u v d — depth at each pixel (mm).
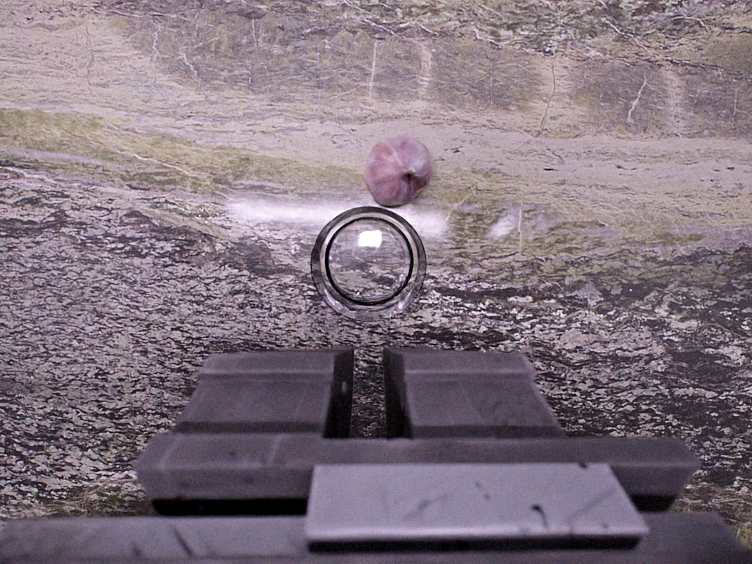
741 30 291
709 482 330
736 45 292
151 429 321
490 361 66
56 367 315
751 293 313
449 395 61
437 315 313
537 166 301
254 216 303
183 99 294
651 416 324
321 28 289
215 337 313
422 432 54
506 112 296
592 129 298
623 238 307
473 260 308
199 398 60
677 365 319
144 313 311
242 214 303
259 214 303
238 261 307
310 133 297
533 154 300
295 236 305
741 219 306
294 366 64
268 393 61
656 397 322
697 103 297
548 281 311
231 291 310
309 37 289
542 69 293
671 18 290
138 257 306
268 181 301
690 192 304
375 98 294
